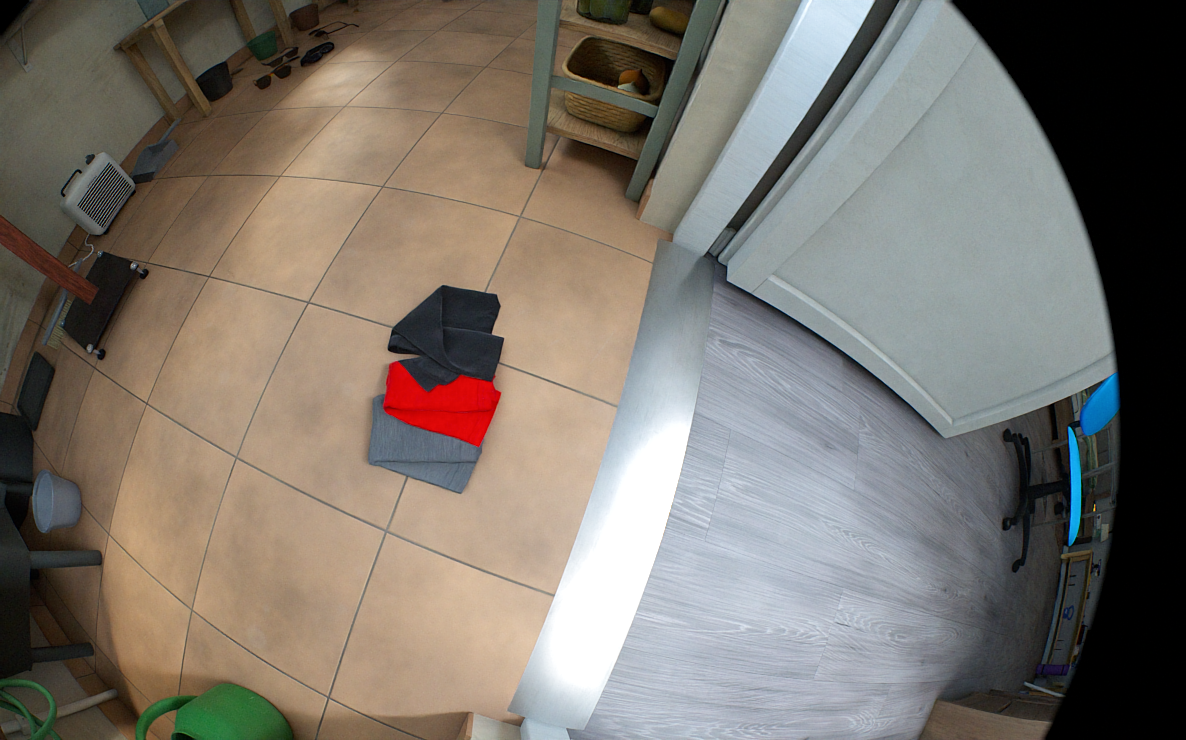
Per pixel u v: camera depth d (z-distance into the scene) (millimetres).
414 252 633
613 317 606
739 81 296
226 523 540
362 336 601
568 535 538
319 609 515
